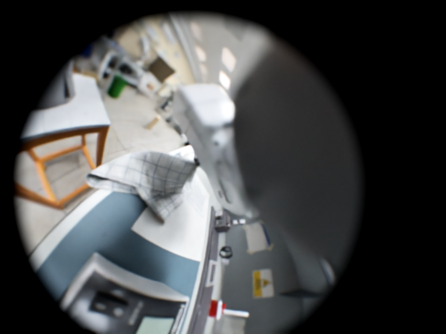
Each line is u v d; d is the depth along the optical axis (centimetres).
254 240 35.8
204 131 5.8
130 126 94.7
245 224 49.1
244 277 21.5
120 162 10.3
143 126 123.5
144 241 9.7
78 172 30.4
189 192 26.9
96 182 6.8
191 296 9.4
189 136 9.9
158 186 16.0
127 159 11.5
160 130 175.6
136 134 105.4
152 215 13.0
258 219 45.1
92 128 11.3
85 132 9.8
